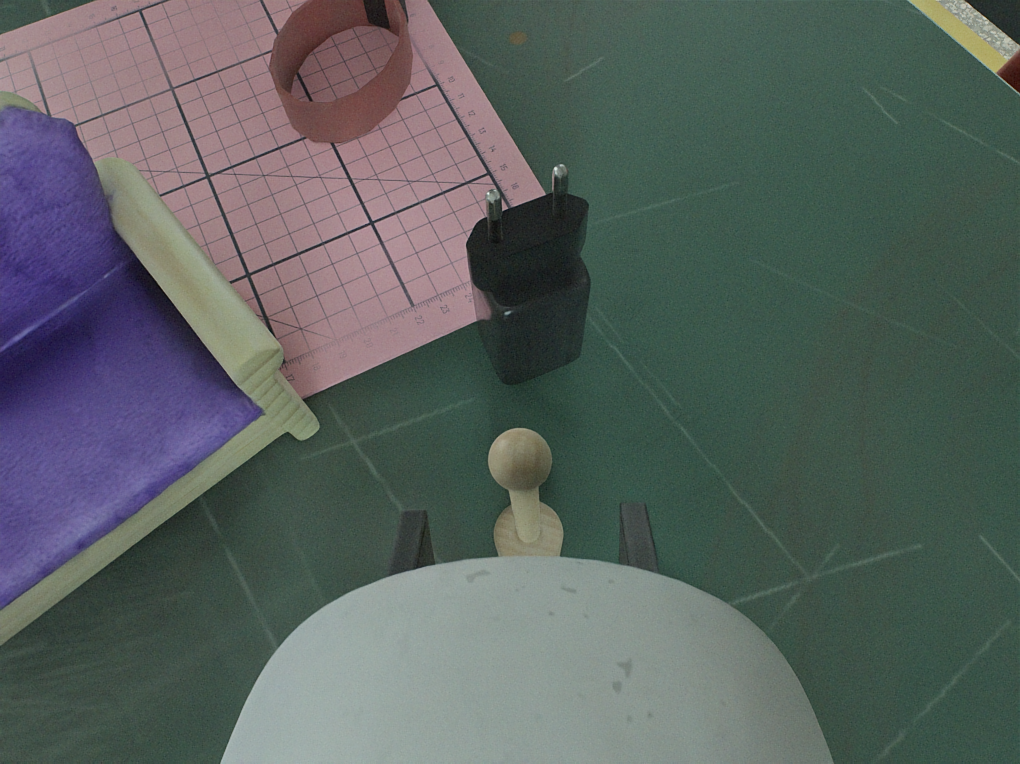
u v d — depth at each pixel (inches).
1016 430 9.87
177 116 12.12
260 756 3.09
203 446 8.30
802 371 10.27
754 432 9.98
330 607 3.77
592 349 10.49
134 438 8.16
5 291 8.01
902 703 8.72
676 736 2.83
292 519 9.74
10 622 8.33
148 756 8.77
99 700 9.01
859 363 10.29
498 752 2.71
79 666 9.16
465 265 10.93
